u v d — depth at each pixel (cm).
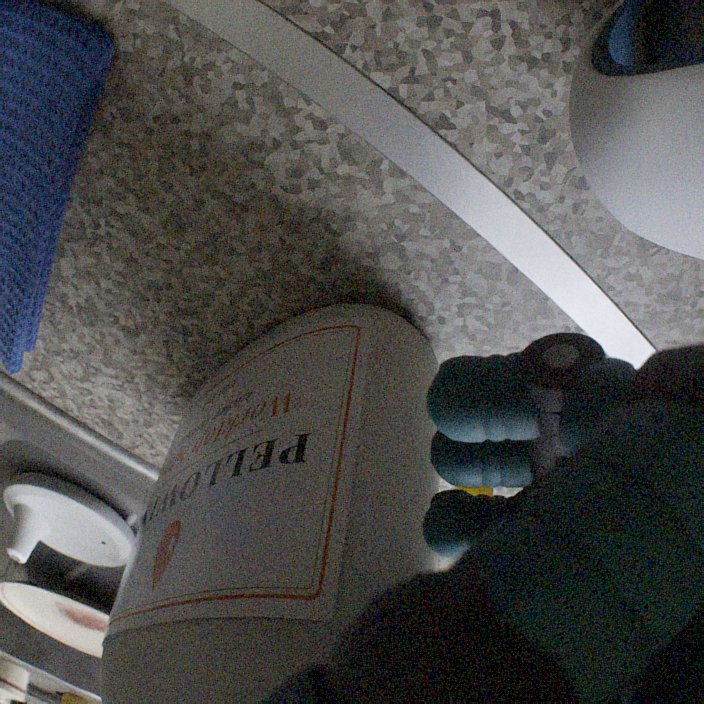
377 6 11.5
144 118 13.9
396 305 17.2
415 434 13.9
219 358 19.5
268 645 9.4
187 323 18.6
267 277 17.0
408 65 12.4
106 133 14.2
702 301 15.5
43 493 26.7
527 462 8.2
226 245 16.4
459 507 9.1
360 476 12.1
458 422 7.4
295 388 14.4
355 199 15.0
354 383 14.1
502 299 16.5
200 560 11.7
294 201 15.2
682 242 8.5
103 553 30.4
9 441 26.1
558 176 13.7
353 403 13.6
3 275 16.6
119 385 21.1
